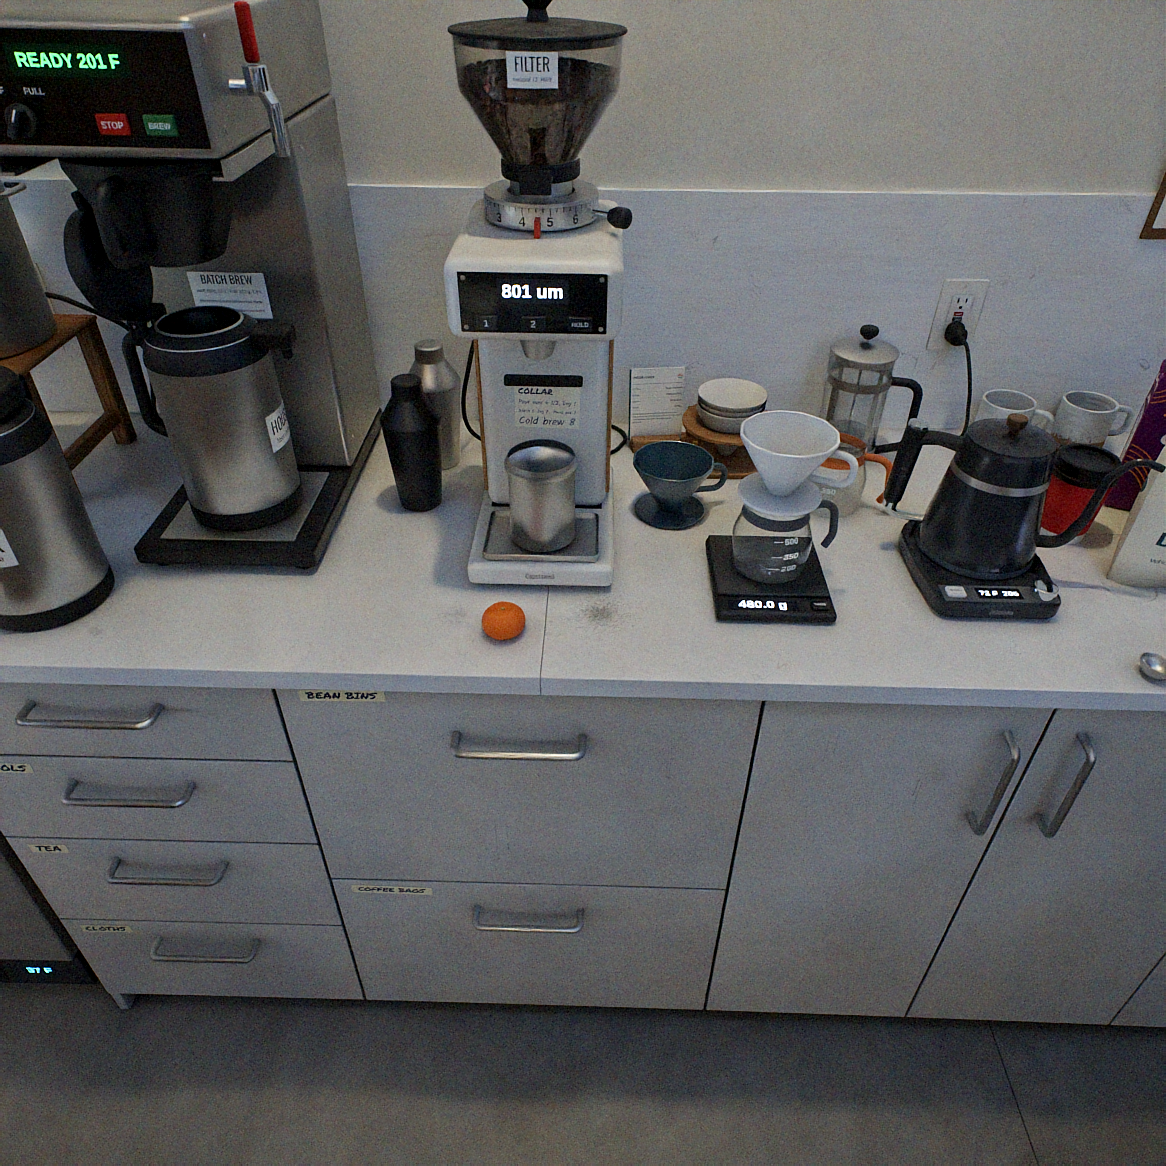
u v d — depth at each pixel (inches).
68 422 58.71
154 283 44.52
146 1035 61.88
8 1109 58.10
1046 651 40.96
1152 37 45.46
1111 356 55.57
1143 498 42.91
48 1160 55.76
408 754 44.00
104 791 46.49
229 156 33.99
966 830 46.52
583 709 41.63
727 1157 56.03
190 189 35.47
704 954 55.04
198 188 35.67
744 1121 57.69
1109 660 40.50
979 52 46.03
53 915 55.45
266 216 42.32
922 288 53.21
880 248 51.82
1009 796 44.69
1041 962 54.41
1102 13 44.88
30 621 41.07
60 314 52.01
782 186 50.29
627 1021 62.81
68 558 40.74
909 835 46.93
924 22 45.28
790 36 45.79
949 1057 61.06
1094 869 48.30
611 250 35.74
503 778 44.96
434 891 51.53
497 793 45.72
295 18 40.40
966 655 40.69
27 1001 63.80
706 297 53.90
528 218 36.96
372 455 55.47
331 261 46.32
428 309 54.86
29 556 39.34
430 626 42.08
